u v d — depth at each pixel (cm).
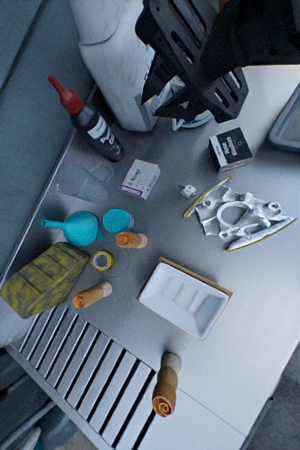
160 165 32.6
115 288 32.1
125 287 31.5
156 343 28.2
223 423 23.6
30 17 20.4
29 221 31.6
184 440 24.9
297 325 22.4
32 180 29.9
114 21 18.6
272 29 11.0
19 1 19.1
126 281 31.6
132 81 23.9
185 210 29.8
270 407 85.3
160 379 22.4
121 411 28.6
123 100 27.4
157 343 28.1
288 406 83.1
